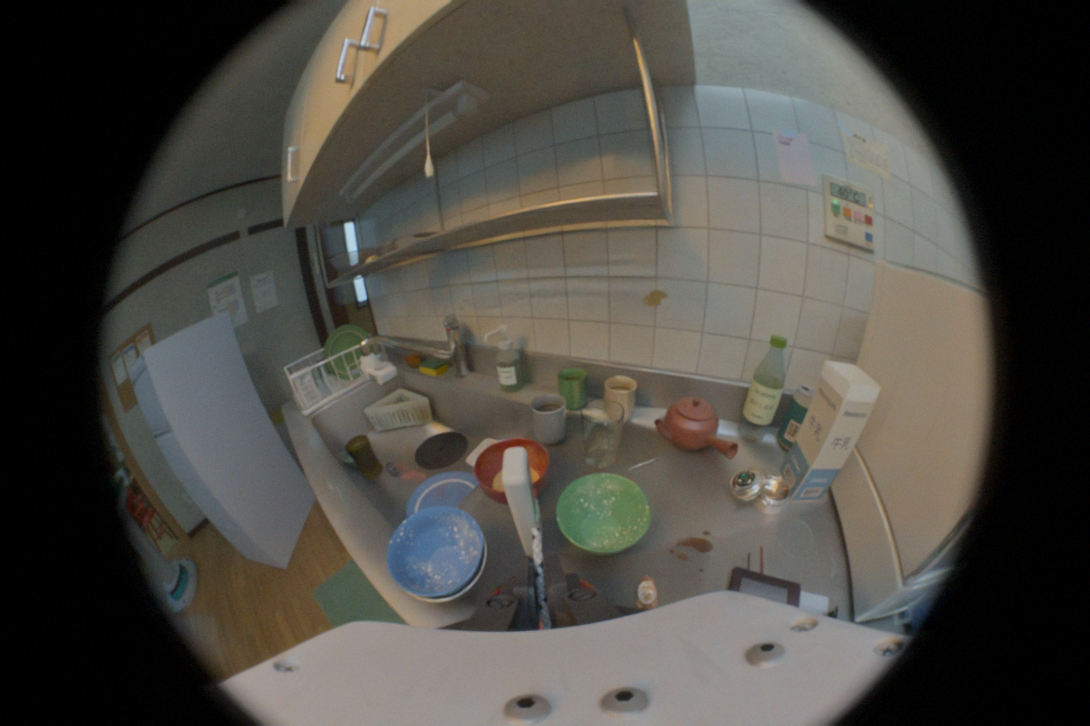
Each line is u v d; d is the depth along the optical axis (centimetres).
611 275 49.5
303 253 141.0
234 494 55.0
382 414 81.5
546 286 58.0
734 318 40.3
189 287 55.1
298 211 50.6
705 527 27.6
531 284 59.7
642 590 21.7
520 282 60.9
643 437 46.6
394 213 72.7
